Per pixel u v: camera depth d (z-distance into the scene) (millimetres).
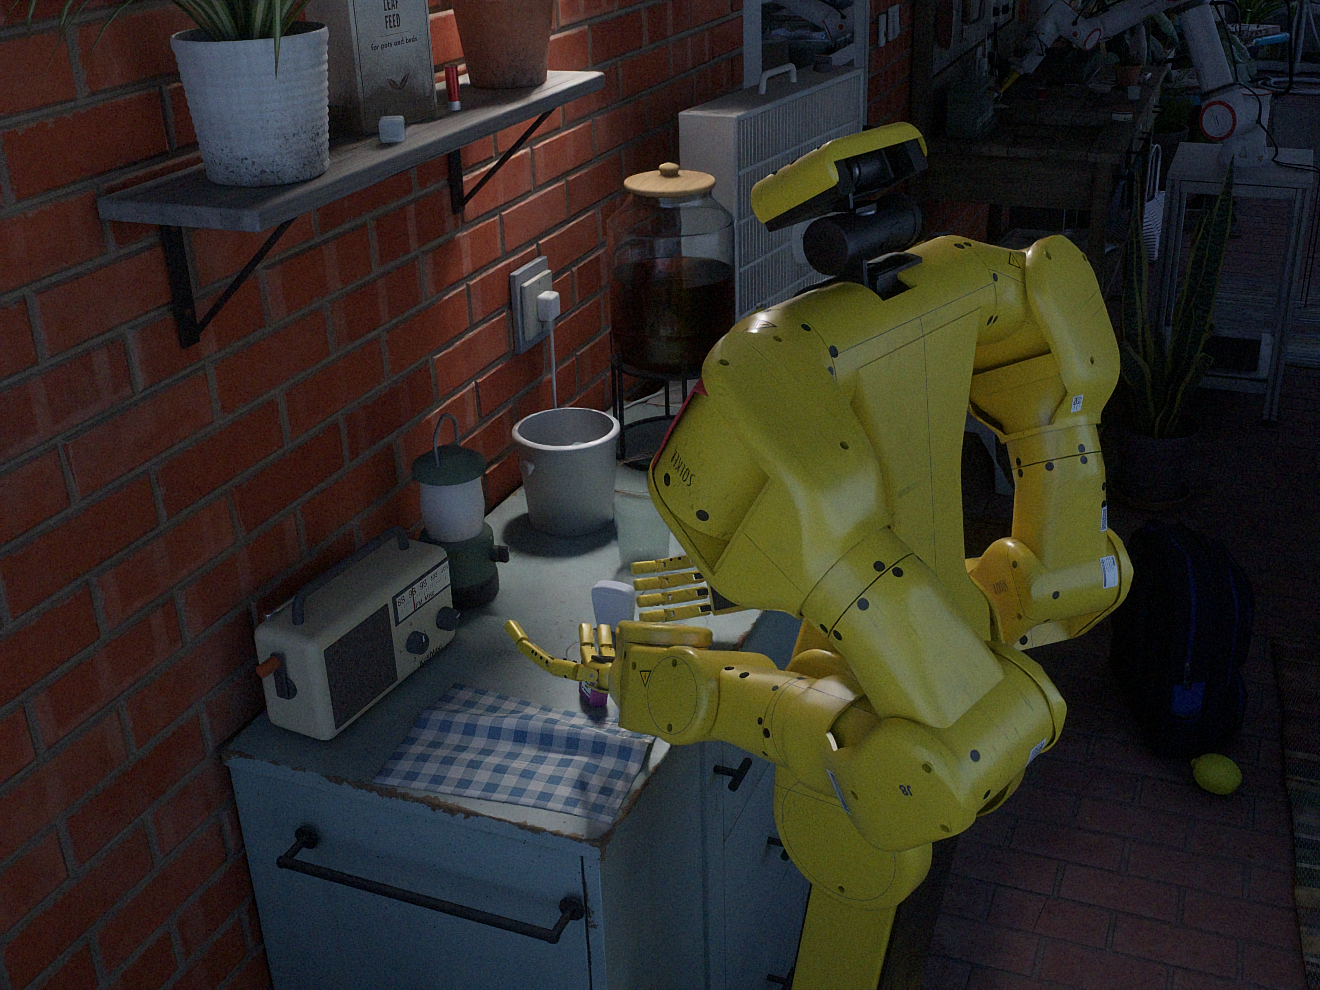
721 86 2721
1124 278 3844
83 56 1252
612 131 2297
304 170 1313
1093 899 2552
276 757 1547
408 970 1611
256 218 1227
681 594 1720
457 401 1955
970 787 950
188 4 1248
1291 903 2523
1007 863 2648
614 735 1559
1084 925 2494
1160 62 7152
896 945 1417
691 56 2562
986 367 1395
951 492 1272
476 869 1499
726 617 1789
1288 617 3408
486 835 1472
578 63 2151
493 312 2018
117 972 1466
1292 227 4178
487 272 1986
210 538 1509
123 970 1472
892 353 1167
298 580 1668
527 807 1458
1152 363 3957
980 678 985
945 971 2406
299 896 1631
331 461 1697
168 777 1497
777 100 2302
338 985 1671
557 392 2243
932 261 1245
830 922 1444
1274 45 10163
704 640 1286
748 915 1986
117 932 1454
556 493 1967
